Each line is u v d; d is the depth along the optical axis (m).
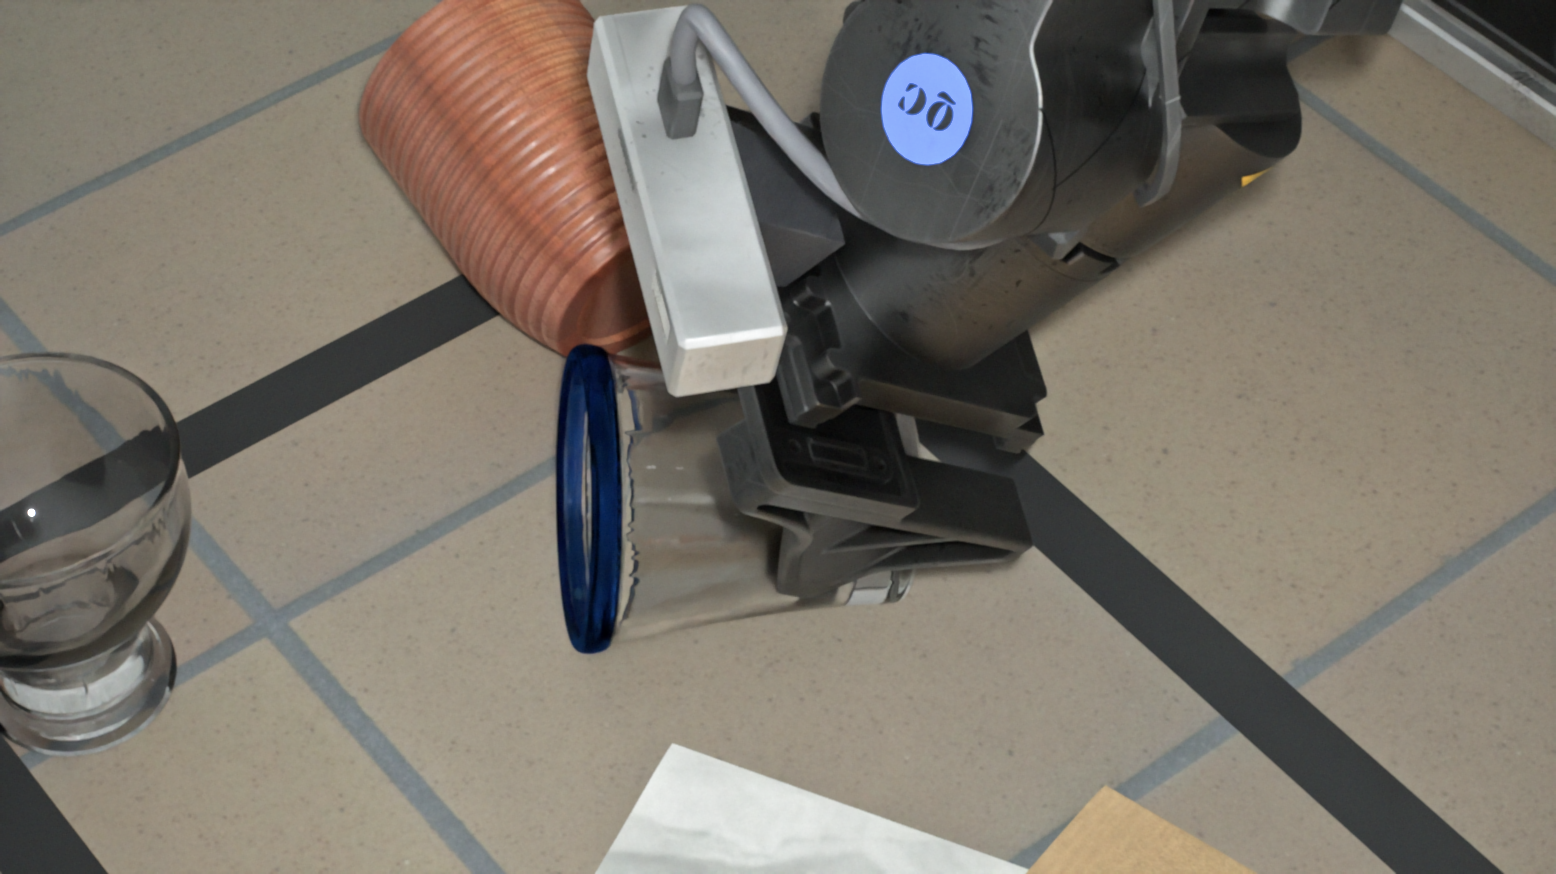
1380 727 0.850
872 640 0.873
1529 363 0.946
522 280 0.909
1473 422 0.929
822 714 0.855
